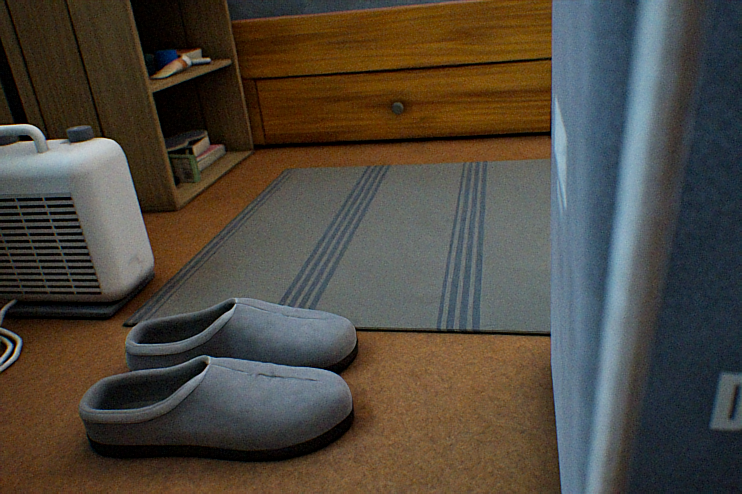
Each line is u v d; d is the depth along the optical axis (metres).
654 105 0.137
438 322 0.758
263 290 0.884
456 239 0.988
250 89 1.626
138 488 0.557
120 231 0.843
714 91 0.228
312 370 0.618
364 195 1.234
